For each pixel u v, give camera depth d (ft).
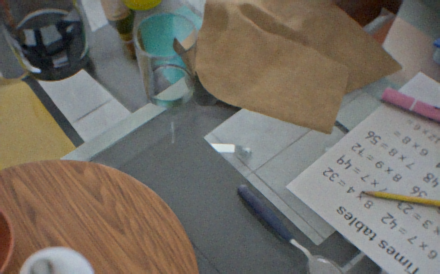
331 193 1.743
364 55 2.060
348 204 1.719
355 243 1.645
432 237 1.647
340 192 1.744
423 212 1.694
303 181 1.772
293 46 1.994
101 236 1.553
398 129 1.872
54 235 1.561
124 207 1.603
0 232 1.506
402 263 1.604
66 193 1.637
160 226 1.564
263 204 1.696
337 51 2.066
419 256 1.615
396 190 1.741
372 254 1.623
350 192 1.743
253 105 1.914
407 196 1.701
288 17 2.149
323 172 1.788
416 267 1.596
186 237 1.545
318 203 1.725
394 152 1.821
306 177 1.780
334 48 2.077
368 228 1.671
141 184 1.647
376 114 1.911
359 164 1.800
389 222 1.679
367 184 1.757
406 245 1.635
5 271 1.359
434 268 1.592
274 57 1.992
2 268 1.336
